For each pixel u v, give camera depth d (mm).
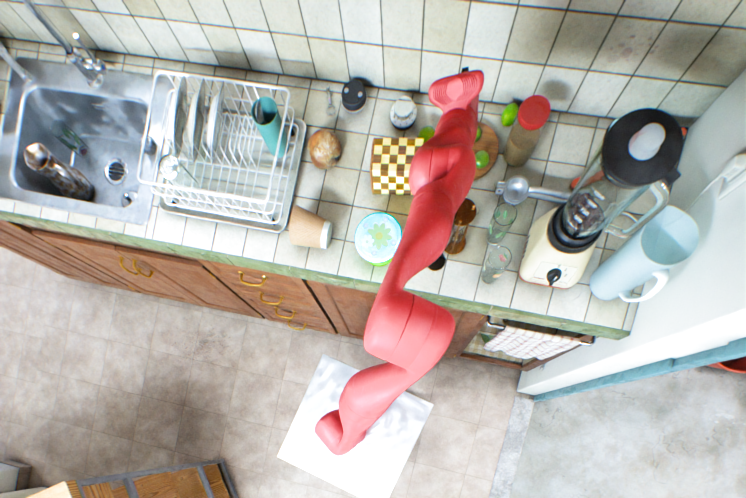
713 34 715
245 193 1048
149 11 933
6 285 2167
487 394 1861
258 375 2004
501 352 1731
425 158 502
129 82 1077
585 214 712
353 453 1106
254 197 1045
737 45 724
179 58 1049
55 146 1233
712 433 1744
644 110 591
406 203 999
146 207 1088
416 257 441
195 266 1280
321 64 966
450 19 795
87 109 1163
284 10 855
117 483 2137
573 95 894
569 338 1073
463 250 987
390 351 413
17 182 1149
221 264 1208
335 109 1007
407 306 391
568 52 804
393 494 1943
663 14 703
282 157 1030
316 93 1015
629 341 945
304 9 843
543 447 1840
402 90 989
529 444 1847
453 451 1895
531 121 832
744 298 627
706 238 755
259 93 1034
